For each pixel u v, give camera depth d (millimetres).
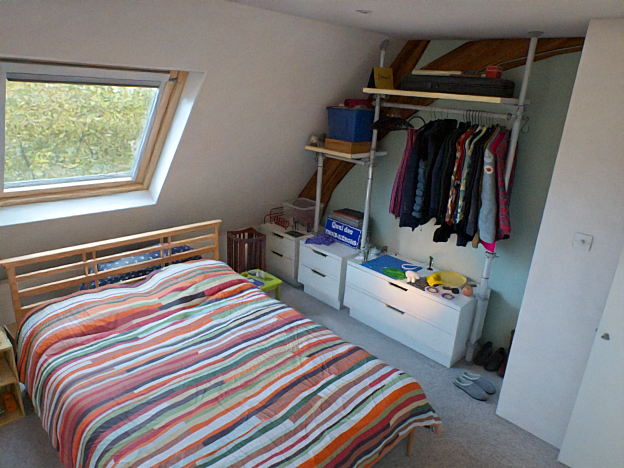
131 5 2130
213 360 2427
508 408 2874
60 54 2139
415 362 3441
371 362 2510
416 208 3333
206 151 3377
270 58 2932
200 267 3274
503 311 3513
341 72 3484
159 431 1922
